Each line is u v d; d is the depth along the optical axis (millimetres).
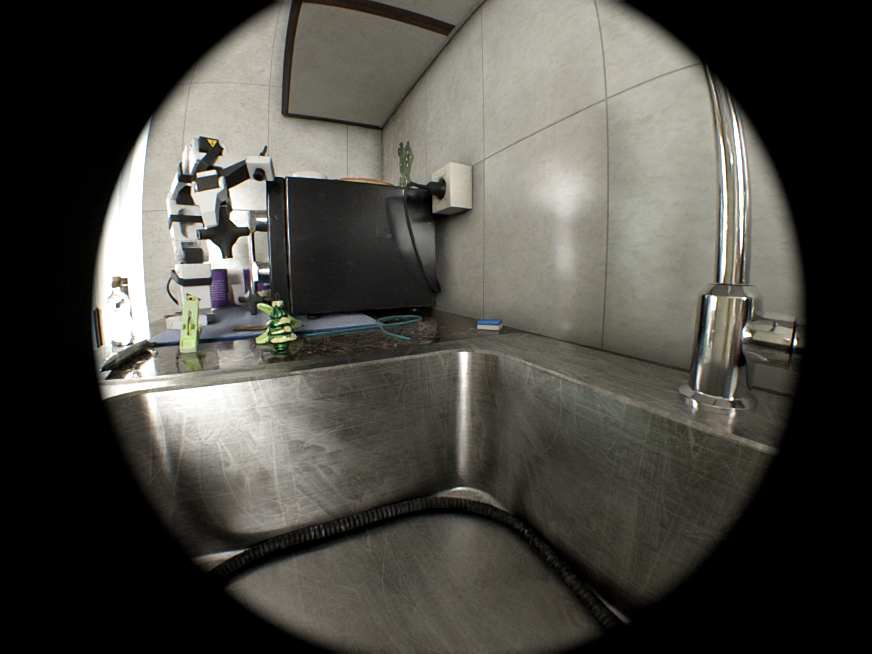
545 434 282
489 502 345
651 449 195
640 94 288
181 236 478
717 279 188
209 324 547
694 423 173
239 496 259
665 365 292
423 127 752
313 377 288
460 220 630
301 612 205
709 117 234
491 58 495
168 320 491
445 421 358
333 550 274
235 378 259
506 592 232
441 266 720
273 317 359
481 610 217
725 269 181
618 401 218
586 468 241
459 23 551
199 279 488
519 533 291
